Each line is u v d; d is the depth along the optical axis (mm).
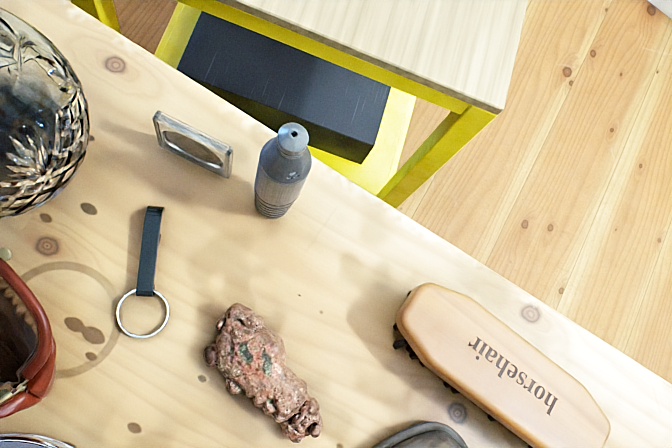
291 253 419
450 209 1289
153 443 365
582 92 1479
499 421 406
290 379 374
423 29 619
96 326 370
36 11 401
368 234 440
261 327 379
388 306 432
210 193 411
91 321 369
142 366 373
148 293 376
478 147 1347
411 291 410
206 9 590
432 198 1281
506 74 639
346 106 993
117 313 370
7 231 365
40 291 364
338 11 592
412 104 1165
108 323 372
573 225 1380
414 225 453
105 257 381
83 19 410
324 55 617
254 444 383
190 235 400
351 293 426
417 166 821
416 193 1272
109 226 386
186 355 383
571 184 1405
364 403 411
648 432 477
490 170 1344
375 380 417
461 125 681
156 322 381
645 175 1482
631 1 1606
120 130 401
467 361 395
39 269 366
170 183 404
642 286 1402
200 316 391
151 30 1171
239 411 385
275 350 370
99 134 396
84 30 408
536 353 413
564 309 1321
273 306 407
